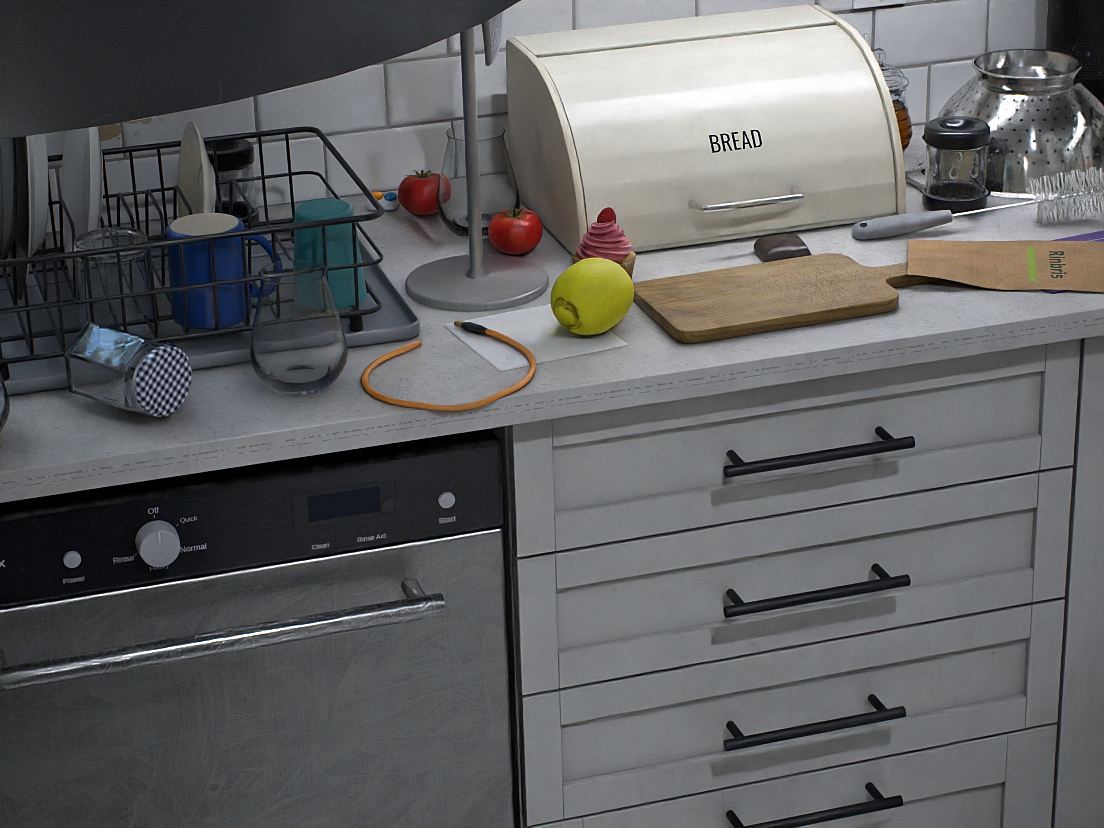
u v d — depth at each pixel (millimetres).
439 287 2579
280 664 2411
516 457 2397
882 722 2656
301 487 2343
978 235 2708
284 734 2442
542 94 2703
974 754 2704
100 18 386
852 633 2594
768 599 2500
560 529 2442
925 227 2706
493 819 2554
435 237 2753
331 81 2832
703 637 2540
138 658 2295
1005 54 2927
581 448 2424
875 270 2577
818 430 2498
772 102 2721
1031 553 2634
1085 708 2726
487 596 2452
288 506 2346
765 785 2634
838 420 2501
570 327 2449
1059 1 2976
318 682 2431
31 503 2285
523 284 2581
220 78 398
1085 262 2612
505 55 2884
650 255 2680
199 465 2268
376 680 2450
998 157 2818
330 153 2864
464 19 436
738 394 2445
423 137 2891
